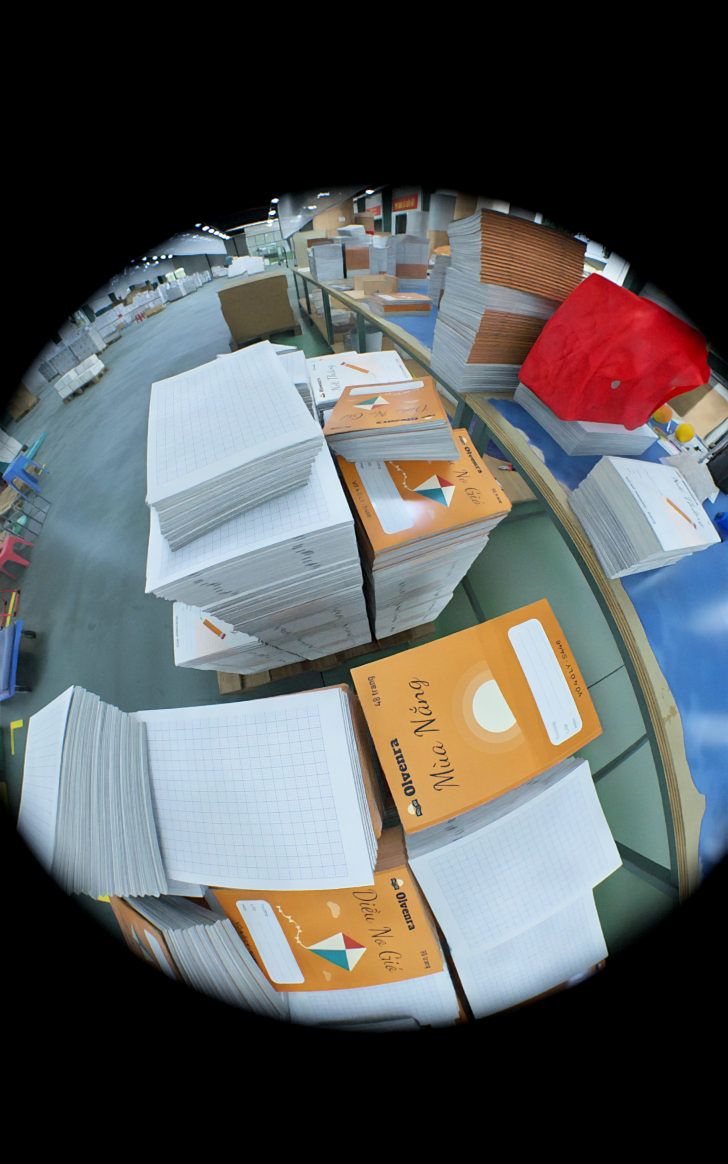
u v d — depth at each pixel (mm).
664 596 329
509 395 513
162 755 183
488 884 188
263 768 185
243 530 239
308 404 302
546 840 202
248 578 286
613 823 762
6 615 1035
